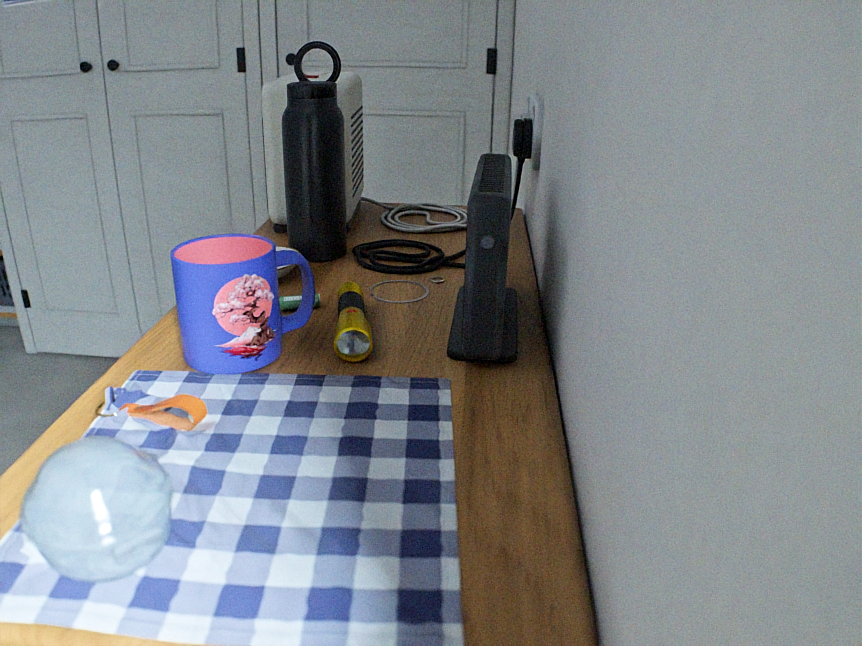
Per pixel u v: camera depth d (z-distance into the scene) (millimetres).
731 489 178
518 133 850
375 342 624
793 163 149
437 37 1728
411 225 962
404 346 617
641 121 305
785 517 144
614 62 372
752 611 155
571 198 539
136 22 1764
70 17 1768
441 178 1890
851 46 121
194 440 470
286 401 523
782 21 153
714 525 188
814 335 137
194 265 520
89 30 1781
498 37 1711
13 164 1974
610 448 343
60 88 1860
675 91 249
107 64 1791
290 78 867
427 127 1832
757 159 171
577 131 516
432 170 1883
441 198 1915
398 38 1737
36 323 2218
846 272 124
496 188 537
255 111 1847
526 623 328
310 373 567
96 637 306
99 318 2185
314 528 390
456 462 456
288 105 765
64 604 323
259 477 432
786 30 151
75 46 1800
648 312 283
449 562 367
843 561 117
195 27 1761
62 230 2058
